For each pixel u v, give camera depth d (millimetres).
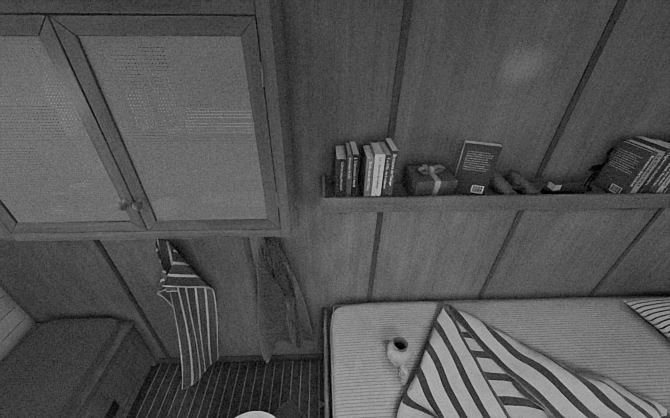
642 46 829
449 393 1030
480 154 903
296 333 1469
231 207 824
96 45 585
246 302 1438
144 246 1204
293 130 938
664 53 841
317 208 1121
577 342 1252
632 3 768
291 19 764
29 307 1406
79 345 1317
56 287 1331
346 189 911
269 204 814
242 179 773
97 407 1270
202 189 787
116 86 630
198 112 668
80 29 563
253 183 781
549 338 1269
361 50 812
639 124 965
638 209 1175
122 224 838
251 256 1252
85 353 1285
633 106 929
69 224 832
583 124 958
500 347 1177
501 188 959
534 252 1299
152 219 831
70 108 655
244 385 1642
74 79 613
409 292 1434
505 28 792
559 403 952
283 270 1226
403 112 916
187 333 1379
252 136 705
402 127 944
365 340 1260
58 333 1368
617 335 1282
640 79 881
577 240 1265
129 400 1474
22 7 540
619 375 1136
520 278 1399
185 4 545
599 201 932
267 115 677
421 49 815
